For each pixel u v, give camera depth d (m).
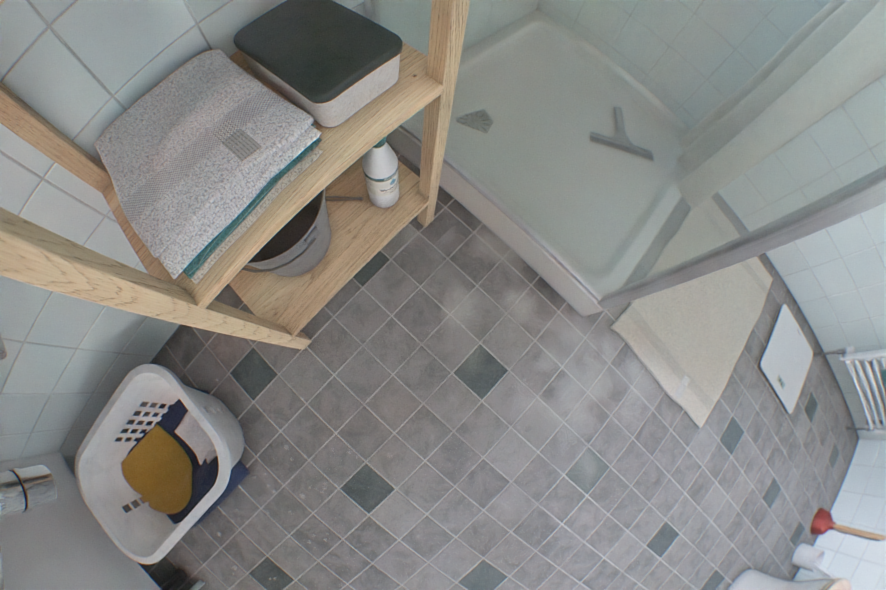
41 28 0.163
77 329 0.518
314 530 0.791
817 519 0.804
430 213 0.865
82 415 0.664
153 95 0.338
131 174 0.319
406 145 0.904
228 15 0.368
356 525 0.800
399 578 0.778
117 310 0.603
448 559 0.794
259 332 0.563
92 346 0.585
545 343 0.900
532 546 0.808
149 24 0.284
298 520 0.793
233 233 0.368
